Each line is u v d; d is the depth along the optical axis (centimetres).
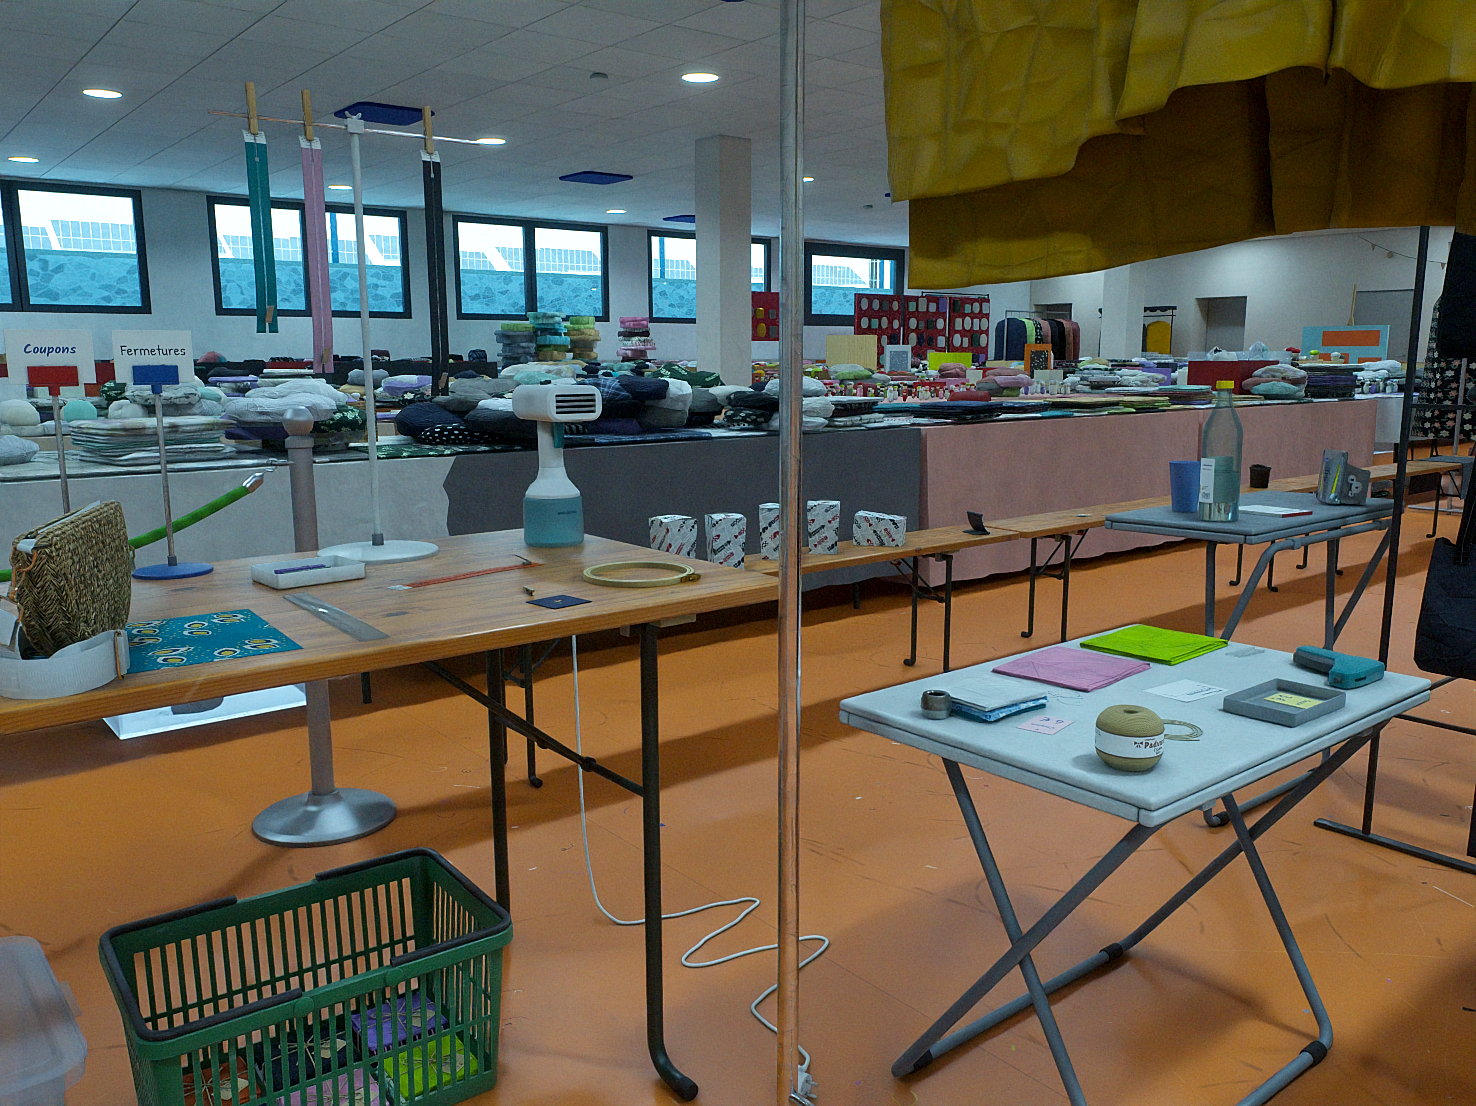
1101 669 177.2
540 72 756.8
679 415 431.9
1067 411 584.4
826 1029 188.0
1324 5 69.1
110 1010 193.9
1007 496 539.6
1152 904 230.3
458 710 356.4
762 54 712.1
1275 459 695.6
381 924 222.9
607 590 159.7
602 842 260.0
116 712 113.0
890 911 227.6
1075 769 136.1
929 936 217.9
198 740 329.2
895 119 104.5
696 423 476.1
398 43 685.0
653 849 169.6
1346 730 155.9
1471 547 248.7
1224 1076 175.6
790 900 131.3
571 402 189.6
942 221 107.0
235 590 160.2
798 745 128.6
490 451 375.2
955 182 99.5
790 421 121.9
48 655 119.2
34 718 108.6
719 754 316.9
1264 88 85.6
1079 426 570.2
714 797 286.2
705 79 775.5
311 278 175.4
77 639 117.8
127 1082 174.7
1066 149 90.9
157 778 299.8
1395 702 165.3
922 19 101.3
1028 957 153.3
